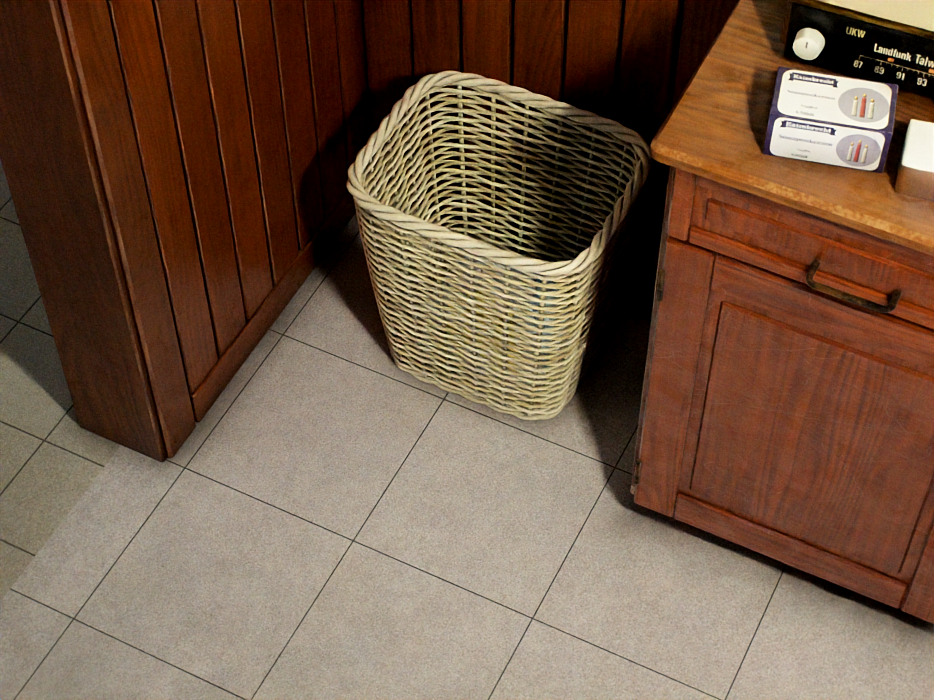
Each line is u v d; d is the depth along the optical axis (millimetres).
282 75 2864
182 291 2810
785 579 2840
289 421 3043
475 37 2964
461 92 2950
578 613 2800
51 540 2887
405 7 2991
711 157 2186
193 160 2686
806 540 2697
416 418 3047
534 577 2842
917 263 2169
